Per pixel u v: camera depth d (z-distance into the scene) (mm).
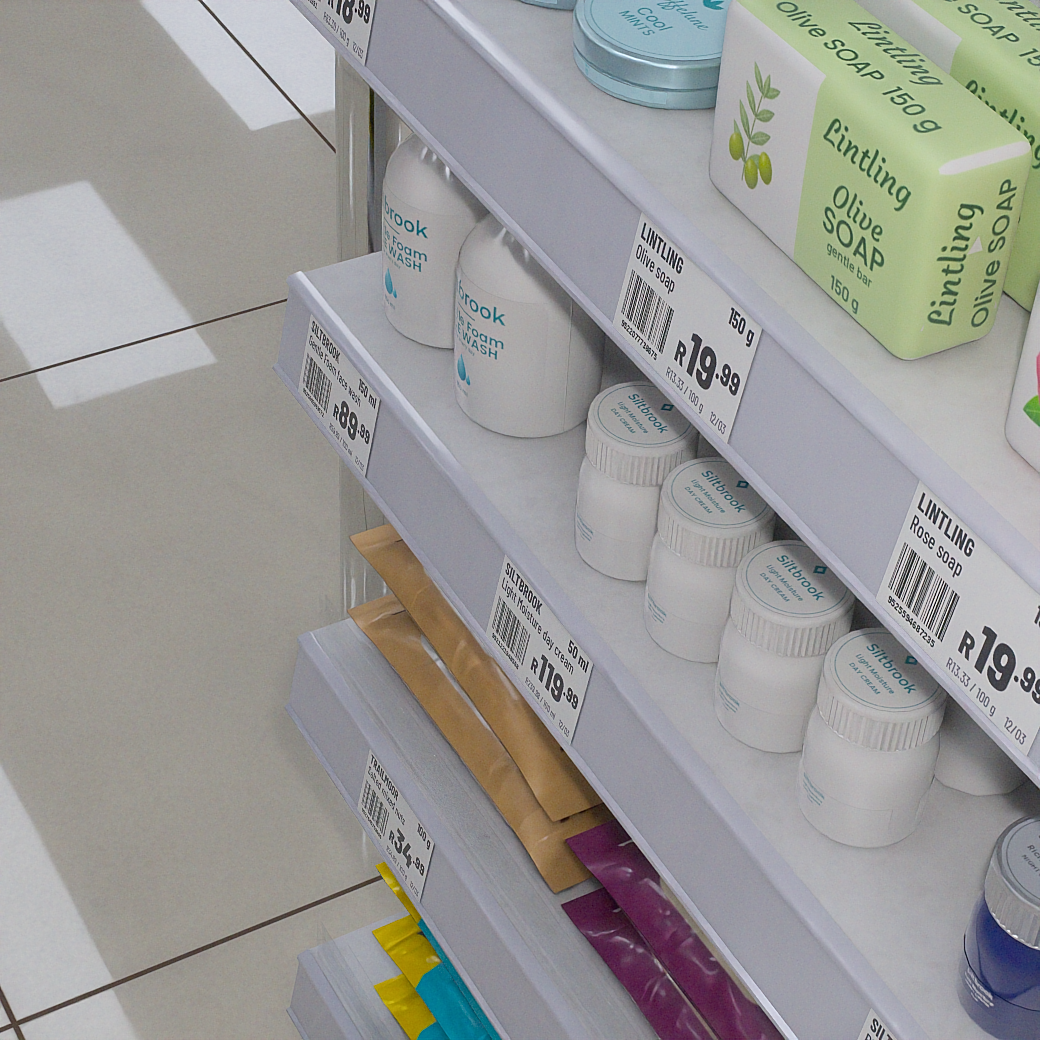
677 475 730
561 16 704
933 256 553
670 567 730
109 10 2288
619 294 647
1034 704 527
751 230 620
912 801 681
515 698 904
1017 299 595
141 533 1702
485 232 798
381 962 1181
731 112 609
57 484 1740
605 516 760
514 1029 917
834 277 588
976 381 574
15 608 1636
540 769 888
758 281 602
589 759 764
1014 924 612
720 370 611
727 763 716
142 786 1514
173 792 1512
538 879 933
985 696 541
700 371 618
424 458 830
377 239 1331
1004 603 530
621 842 868
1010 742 536
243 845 1480
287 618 1641
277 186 2063
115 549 1688
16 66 2198
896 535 560
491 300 795
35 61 2207
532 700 788
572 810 879
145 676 1591
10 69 2194
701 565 721
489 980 929
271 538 1705
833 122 567
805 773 689
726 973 806
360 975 1174
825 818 689
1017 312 597
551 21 702
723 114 613
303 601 1655
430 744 987
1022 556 523
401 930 1110
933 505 546
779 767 715
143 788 1513
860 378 573
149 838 1481
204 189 2053
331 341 878
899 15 603
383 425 853
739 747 721
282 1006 1386
